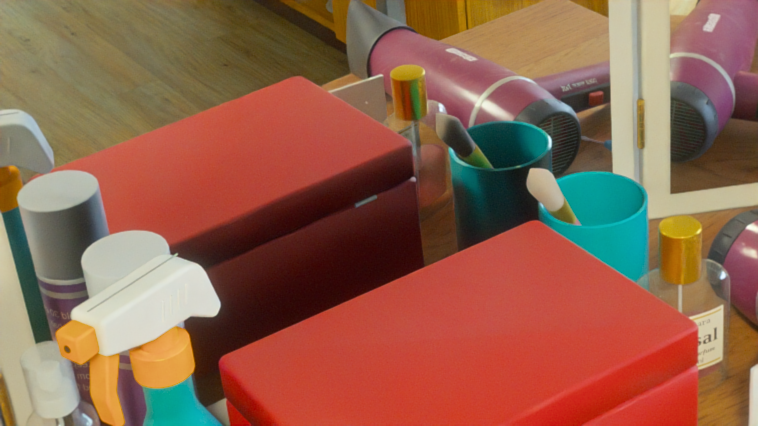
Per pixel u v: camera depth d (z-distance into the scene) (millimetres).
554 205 1056
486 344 916
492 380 886
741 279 1059
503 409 863
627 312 929
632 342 903
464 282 974
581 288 955
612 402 895
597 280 961
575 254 988
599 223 1132
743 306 1066
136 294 800
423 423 859
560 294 952
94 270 877
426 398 878
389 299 966
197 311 837
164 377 828
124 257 885
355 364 912
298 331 946
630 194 1103
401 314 951
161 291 809
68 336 776
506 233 1017
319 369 911
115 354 800
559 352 902
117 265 879
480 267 986
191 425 851
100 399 807
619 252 1062
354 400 883
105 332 783
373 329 940
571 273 970
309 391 894
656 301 936
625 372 891
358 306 963
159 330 815
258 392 898
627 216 1115
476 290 965
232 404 934
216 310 850
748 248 1061
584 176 1112
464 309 949
